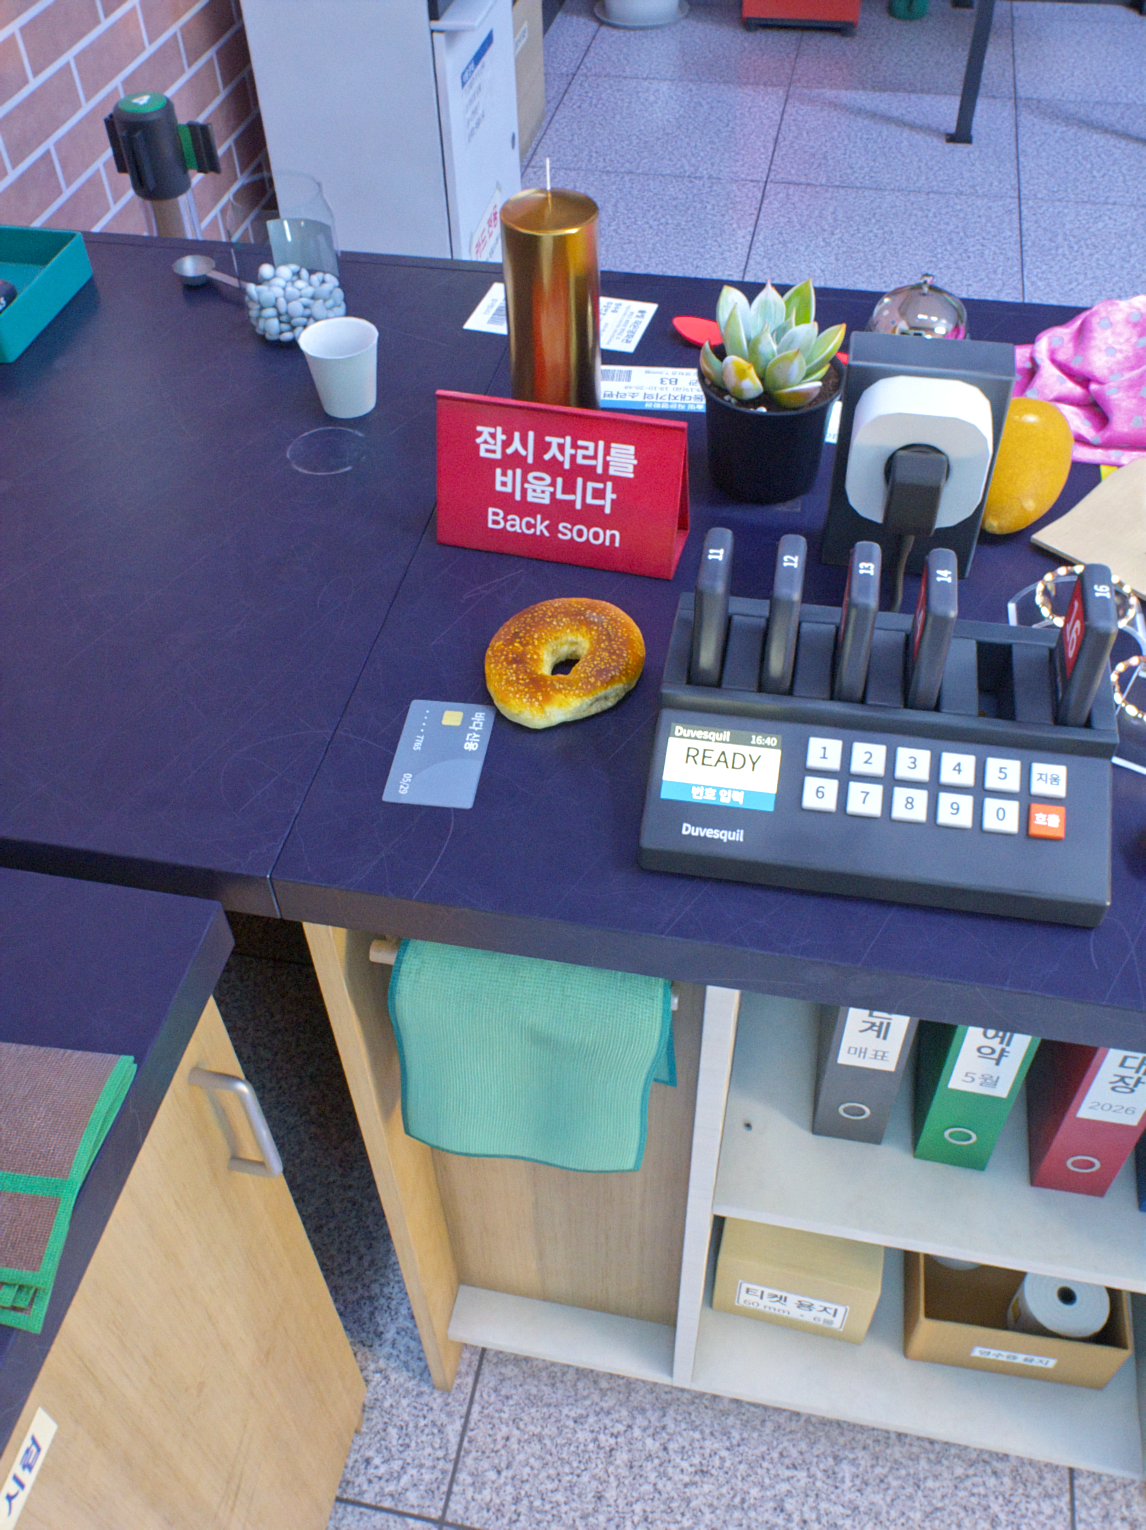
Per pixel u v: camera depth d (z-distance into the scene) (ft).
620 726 2.734
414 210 6.967
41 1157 2.083
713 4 13.862
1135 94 12.060
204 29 6.660
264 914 2.586
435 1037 2.878
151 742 2.736
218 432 3.491
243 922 6.088
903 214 10.602
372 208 7.005
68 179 5.688
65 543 3.189
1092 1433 4.193
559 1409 4.646
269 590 3.053
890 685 2.504
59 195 5.640
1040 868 2.350
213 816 2.597
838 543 3.015
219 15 6.791
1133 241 10.210
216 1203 2.870
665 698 2.520
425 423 3.495
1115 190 10.792
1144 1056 2.958
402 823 2.573
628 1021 2.693
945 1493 4.439
